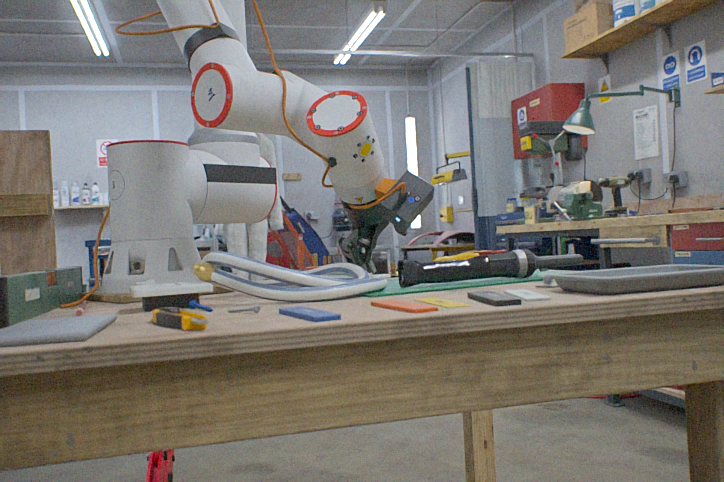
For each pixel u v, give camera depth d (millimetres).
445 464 2528
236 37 864
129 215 933
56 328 555
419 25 5884
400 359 562
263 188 1081
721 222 2485
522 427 2947
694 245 2624
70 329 541
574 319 590
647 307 609
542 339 595
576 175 4666
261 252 4405
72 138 6399
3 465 488
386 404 559
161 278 921
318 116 840
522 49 5132
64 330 537
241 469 2601
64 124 6384
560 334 599
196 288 741
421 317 556
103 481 2554
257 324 562
